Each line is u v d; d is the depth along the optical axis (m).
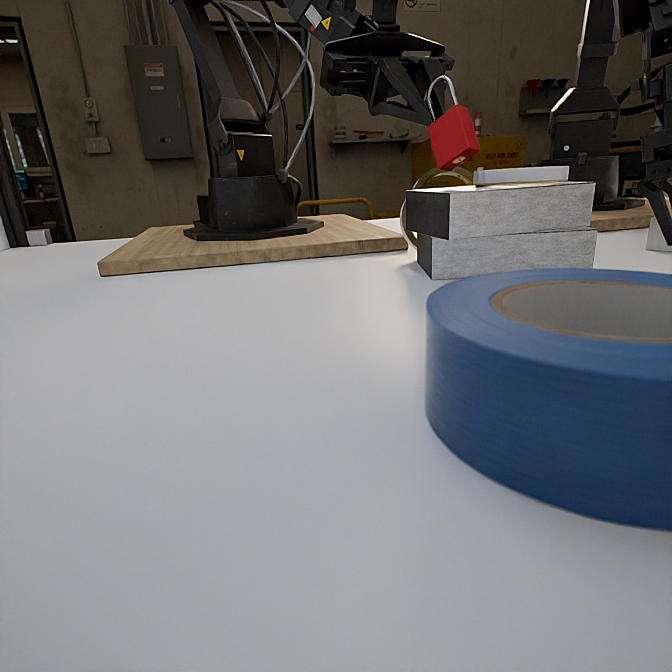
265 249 0.562
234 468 0.173
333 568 0.128
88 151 3.637
